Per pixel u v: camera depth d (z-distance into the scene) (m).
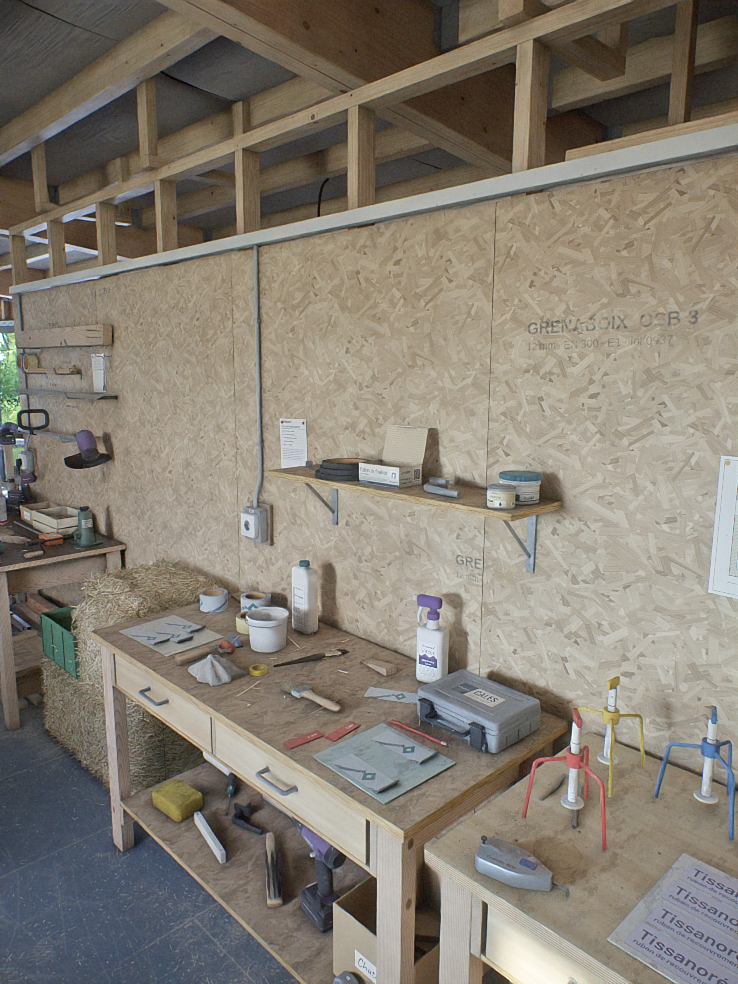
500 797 1.464
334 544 2.380
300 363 2.394
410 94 2.001
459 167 3.837
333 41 2.088
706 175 1.412
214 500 2.896
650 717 1.637
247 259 2.539
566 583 1.755
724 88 2.753
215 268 2.691
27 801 2.743
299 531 2.510
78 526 3.488
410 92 1.986
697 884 1.215
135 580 2.860
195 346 2.859
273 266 2.437
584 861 1.276
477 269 1.833
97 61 2.927
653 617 1.603
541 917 1.146
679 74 1.948
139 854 2.449
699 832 1.356
